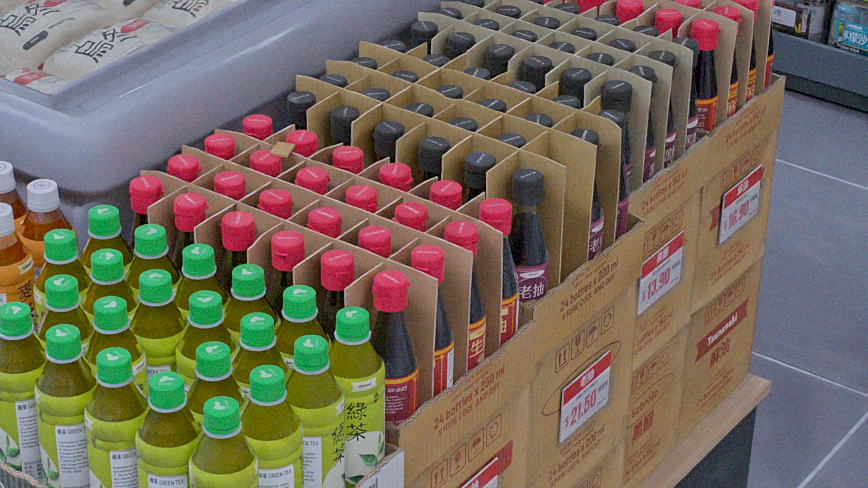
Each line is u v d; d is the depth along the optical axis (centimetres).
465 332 193.8
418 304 187.7
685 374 255.6
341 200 201.6
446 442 196.0
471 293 194.6
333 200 197.1
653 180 227.6
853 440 295.7
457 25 232.5
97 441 173.8
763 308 327.3
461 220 195.8
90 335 184.4
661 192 230.2
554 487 223.2
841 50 385.1
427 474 195.2
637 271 223.2
